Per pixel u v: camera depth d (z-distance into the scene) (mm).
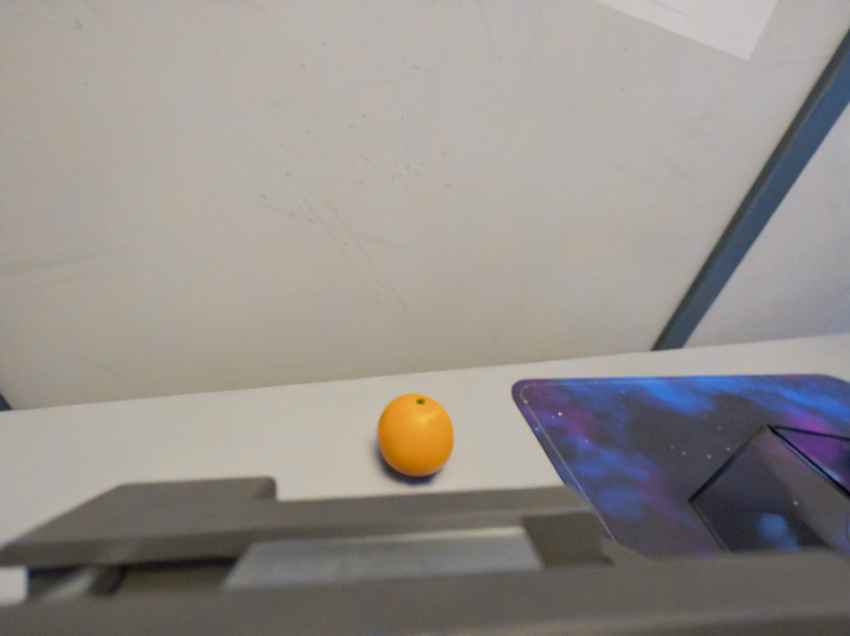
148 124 195
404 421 172
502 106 253
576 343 446
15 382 249
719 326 546
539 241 334
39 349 242
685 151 331
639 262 398
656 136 311
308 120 219
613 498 196
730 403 308
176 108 195
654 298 447
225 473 178
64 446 179
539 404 267
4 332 229
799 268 527
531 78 249
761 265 487
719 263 430
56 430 187
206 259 245
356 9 197
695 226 396
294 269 270
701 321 519
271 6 185
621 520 183
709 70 291
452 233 298
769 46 297
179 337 270
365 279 295
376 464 196
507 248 326
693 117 312
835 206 466
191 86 192
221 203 229
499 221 306
